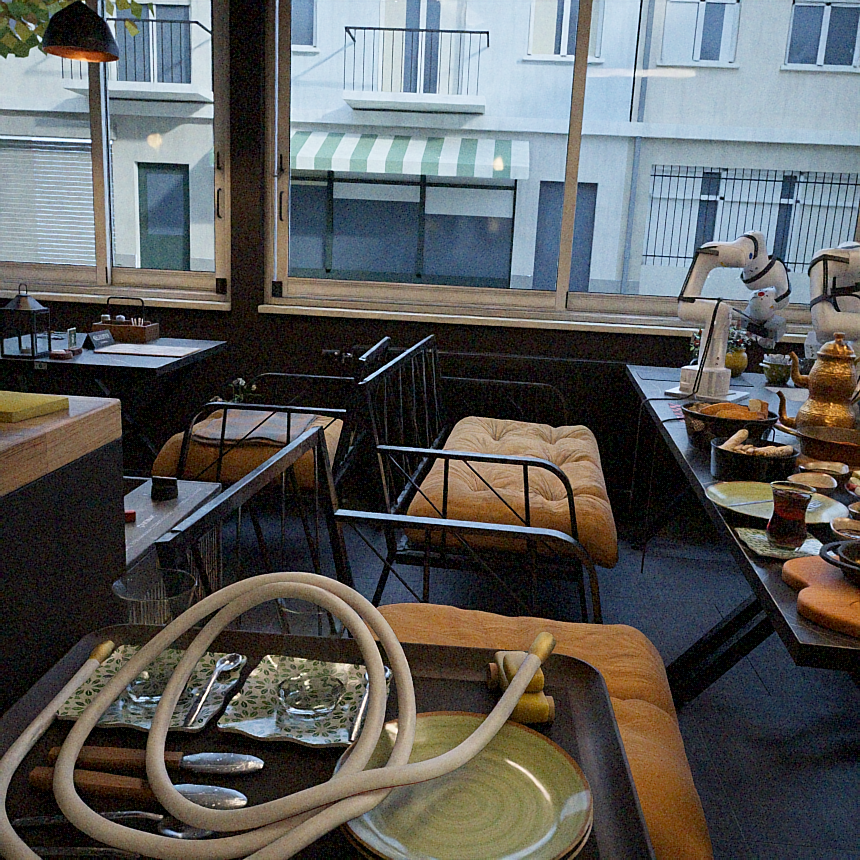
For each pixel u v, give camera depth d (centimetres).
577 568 219.2
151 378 376.2
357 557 312.0
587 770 60.9
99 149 362.1
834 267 235.8
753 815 178.2
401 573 299.0
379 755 58.1
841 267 236.0
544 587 293.1
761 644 257.9
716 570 317.4
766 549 122.8
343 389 361.5
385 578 227.6
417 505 230.1
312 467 274.2
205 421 312.2
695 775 190.9
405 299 366.6
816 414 199.3
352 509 367.4
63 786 53.0
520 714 64.2
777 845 169.4
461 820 52.7
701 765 194.8
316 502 157.8
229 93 352.0
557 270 359.8
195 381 375.0
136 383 267.8
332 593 63.0
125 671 61.3
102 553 80.2
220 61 354.5
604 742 63.5
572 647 143.4
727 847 168.1
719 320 253.1
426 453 218.3
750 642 212.1
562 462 284.6
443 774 54.8
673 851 104.4
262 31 342.8
